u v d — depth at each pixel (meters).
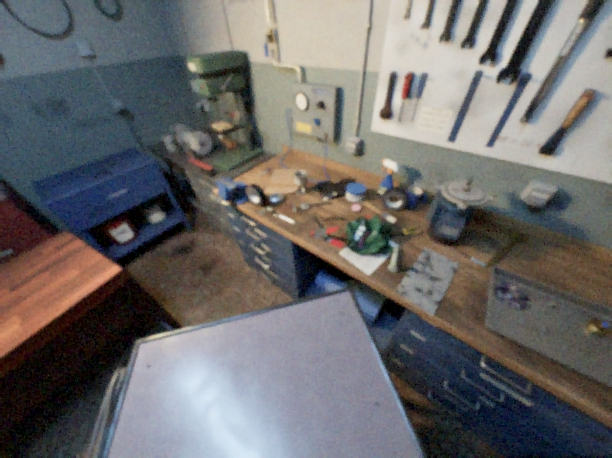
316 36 1.180
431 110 1.031
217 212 2.035
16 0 1.373
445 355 0.925
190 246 2.329
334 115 1.313
